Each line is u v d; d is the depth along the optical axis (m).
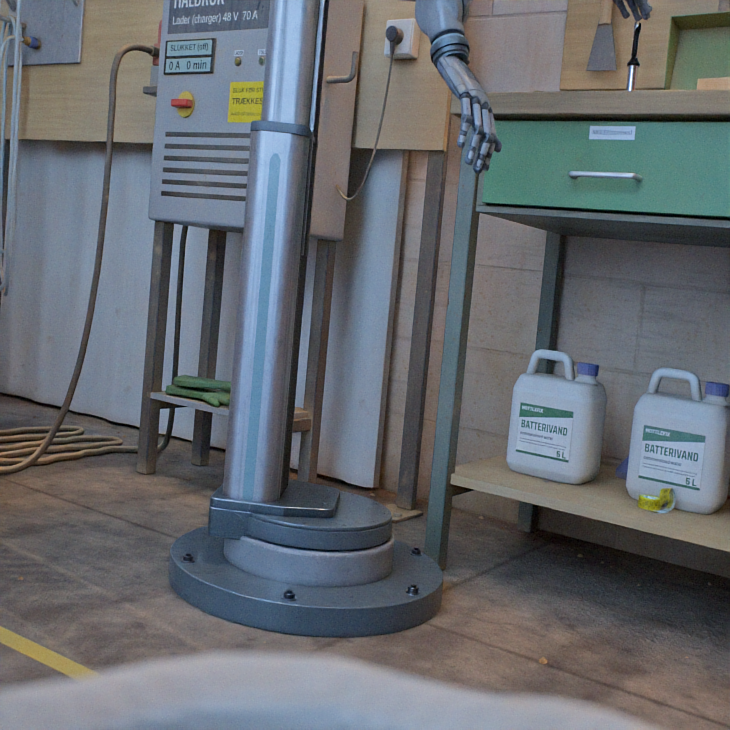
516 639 1.695
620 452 2.386
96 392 3.353
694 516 1.886
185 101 2.454
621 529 2.386
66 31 3.215
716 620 1.930
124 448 2.859
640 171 1.783
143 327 3.221
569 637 1.735
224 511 1.746
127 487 2.457
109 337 3.314
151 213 2.568
